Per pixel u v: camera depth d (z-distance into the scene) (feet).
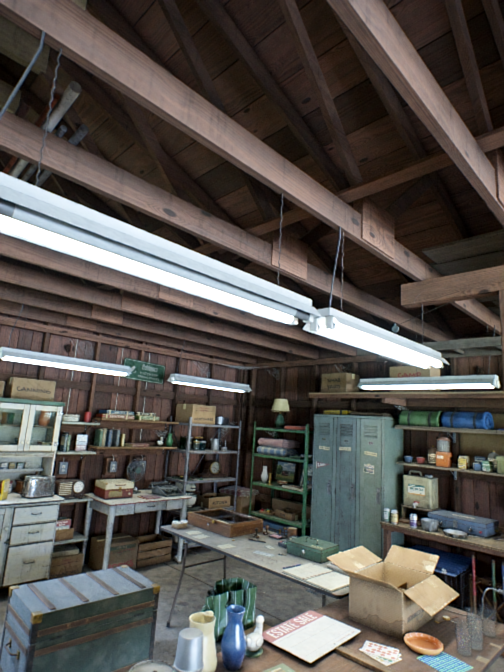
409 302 8.696
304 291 15.781
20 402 13.705
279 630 6.222
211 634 5.012
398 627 6.386
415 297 8.624
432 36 7.489
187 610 12.346
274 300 5.074
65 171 5.573
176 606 12.563
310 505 17.697
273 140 10.380
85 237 3.457
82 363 13.453
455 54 7.625
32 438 14.815
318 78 6.499
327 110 6.610
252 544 10.842
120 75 3.980
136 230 3.847
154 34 8.955
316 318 6.100
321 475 16.177
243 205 12.713
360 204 7.091
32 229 3.413
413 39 7.616
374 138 9.531
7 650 8.232
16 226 3.335
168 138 11.316
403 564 7.725
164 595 13.288
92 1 8.347
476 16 7.061
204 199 12.648
